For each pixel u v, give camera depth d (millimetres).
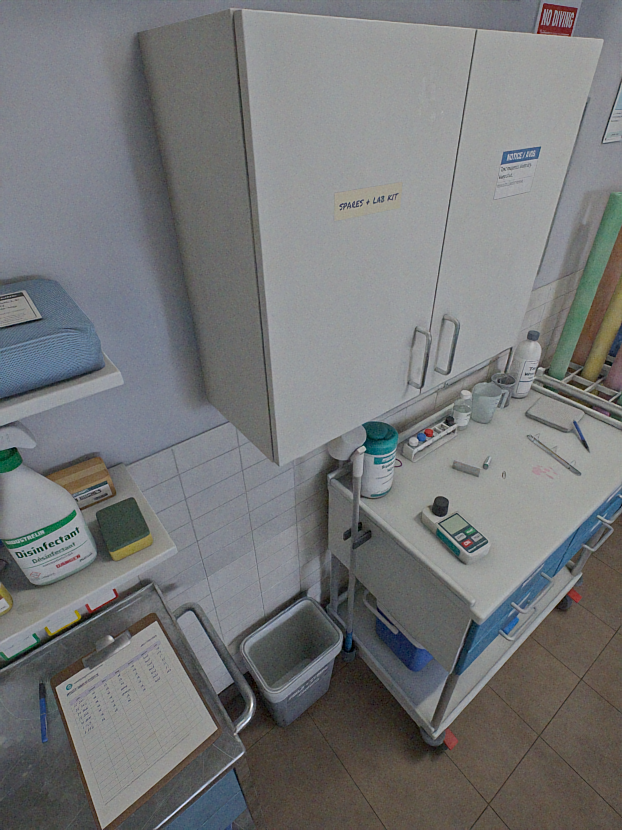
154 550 712
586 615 1897
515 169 794
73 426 792
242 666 1593
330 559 1630
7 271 627
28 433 557
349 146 562
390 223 668
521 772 1468
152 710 862
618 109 1410
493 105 686
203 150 571
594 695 1649
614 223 1506
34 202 610
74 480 774
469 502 1234
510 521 1178
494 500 1239
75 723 846
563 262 1685
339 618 1668
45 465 794
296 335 655
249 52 442
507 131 734
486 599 1000
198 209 644
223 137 523
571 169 1415
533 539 1130
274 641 1556
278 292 599
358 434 1030
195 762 798
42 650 946
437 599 1081
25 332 483
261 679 1355
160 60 571
